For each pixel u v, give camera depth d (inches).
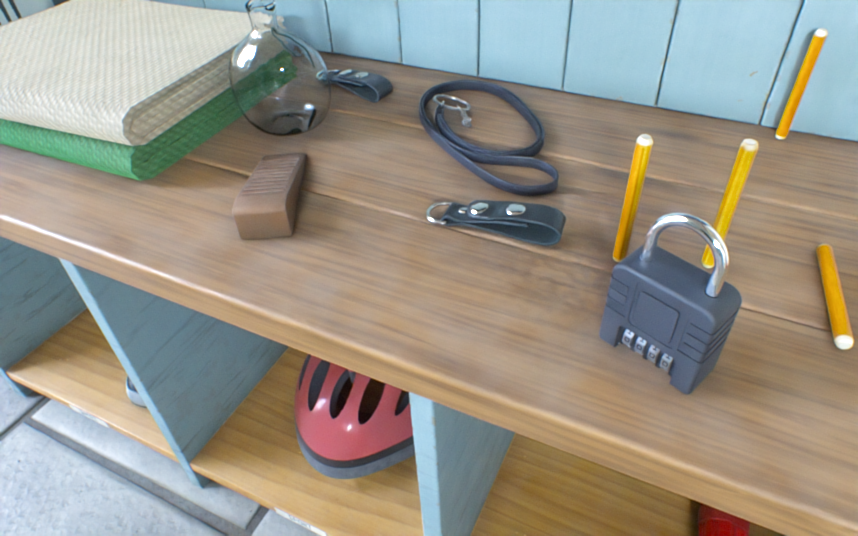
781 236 17.81
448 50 26.56
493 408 14.03
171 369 27.28
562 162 21.28
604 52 23.61
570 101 24.83
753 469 12.18
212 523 30.71
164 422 27.80
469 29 25.51
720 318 12.05
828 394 13.50
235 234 18.65
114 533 30.22
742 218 18.53
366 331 15.39
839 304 15.07
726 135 22.37
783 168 20.57
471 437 21.88
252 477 29.57
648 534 26.87
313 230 18.68
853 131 21.47
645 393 13.68
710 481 12.23
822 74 20.79
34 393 37.06
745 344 14.68
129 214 19.66
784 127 21.64
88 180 21.34
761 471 12.14
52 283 36.38
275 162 20.97
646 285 12.89
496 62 25.93
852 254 17.11
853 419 13.00
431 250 17.77
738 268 16.80
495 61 25.92
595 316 15.55
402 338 15.17
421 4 25.76
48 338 37.11
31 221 19.53
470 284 16.60
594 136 22.58
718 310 12.06
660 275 12.79
